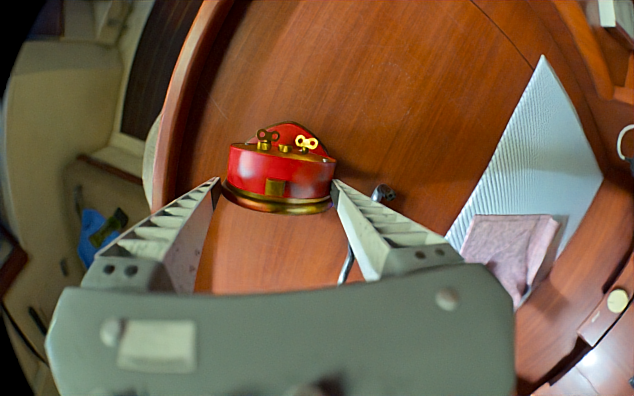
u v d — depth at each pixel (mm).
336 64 169
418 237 99
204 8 91
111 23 224
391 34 168
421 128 221
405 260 77
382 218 111
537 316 501
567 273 468
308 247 242
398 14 160
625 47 213
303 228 230
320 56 161
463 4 167
